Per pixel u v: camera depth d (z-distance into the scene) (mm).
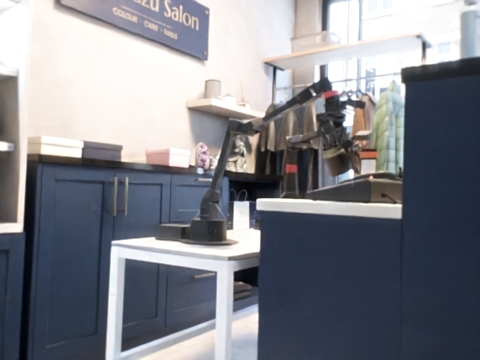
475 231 999
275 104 3508
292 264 1250
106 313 2069
